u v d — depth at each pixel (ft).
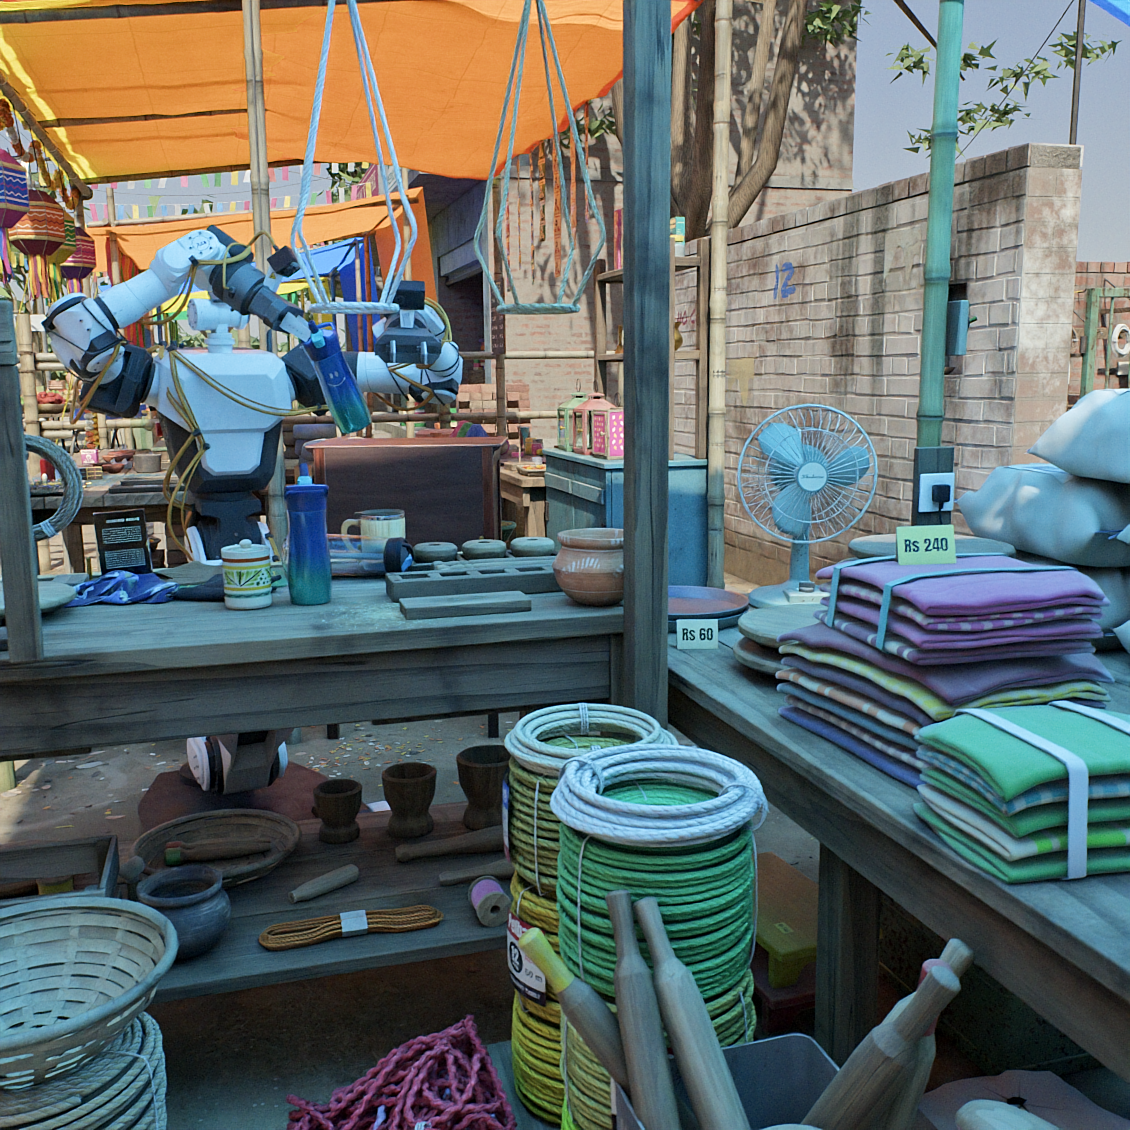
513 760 5.087
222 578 6.646
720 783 4.386
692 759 4.527
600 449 12.601
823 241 17.485
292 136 16.749
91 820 9.944
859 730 4.566
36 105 13.933
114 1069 4.396
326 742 11.963
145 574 6.491
